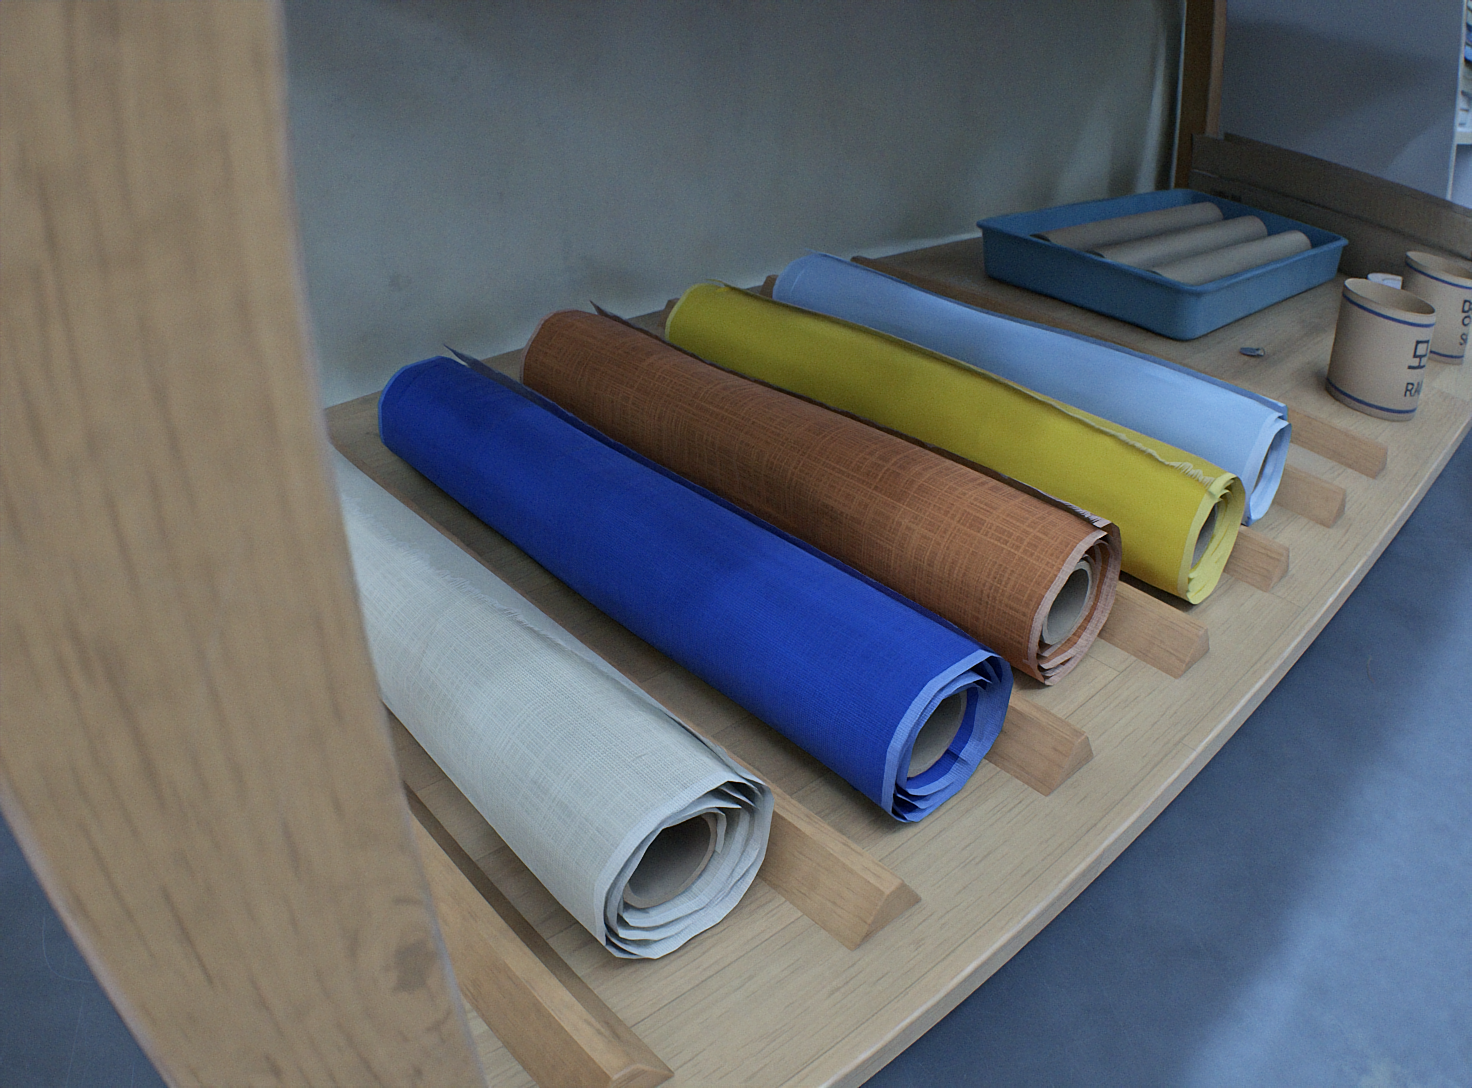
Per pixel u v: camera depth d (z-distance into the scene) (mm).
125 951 98
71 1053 444
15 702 81
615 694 315
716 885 311
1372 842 571
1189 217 1032
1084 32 1083
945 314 634
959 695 347
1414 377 643
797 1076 265
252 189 80
